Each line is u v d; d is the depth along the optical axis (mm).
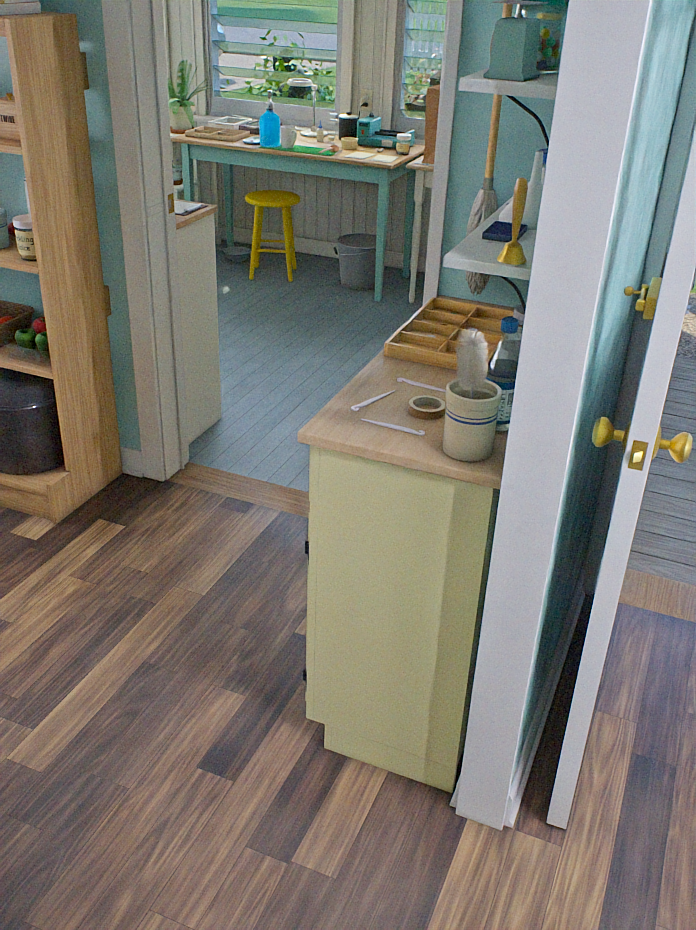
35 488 2982
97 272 2923
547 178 1367
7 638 2526
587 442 1902
